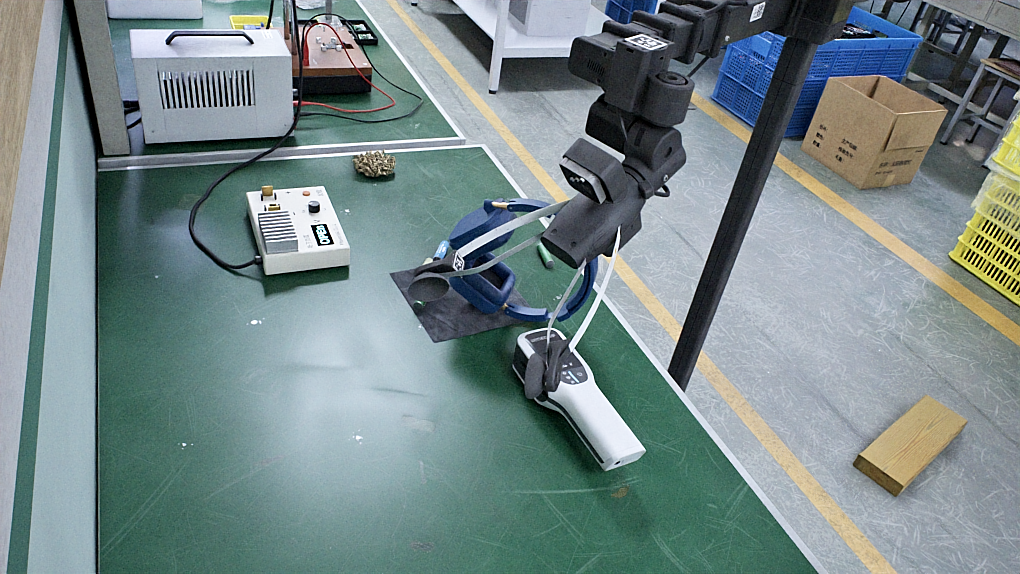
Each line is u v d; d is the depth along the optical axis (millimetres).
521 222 753
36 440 534
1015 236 2692
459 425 884
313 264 1073
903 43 3631
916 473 1911
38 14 722
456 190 1327
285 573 706
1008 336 2550
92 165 1196
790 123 3640
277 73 1310
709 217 2933
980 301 2707
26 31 638
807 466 1939
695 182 3161
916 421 2068
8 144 500
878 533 1795
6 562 420
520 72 3905
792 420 2070
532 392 642
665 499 838
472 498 804
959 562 1759
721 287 1279
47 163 756
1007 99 4680
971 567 1752
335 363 939
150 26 1741
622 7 4560
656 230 2797
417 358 967
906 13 6175
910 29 5478
